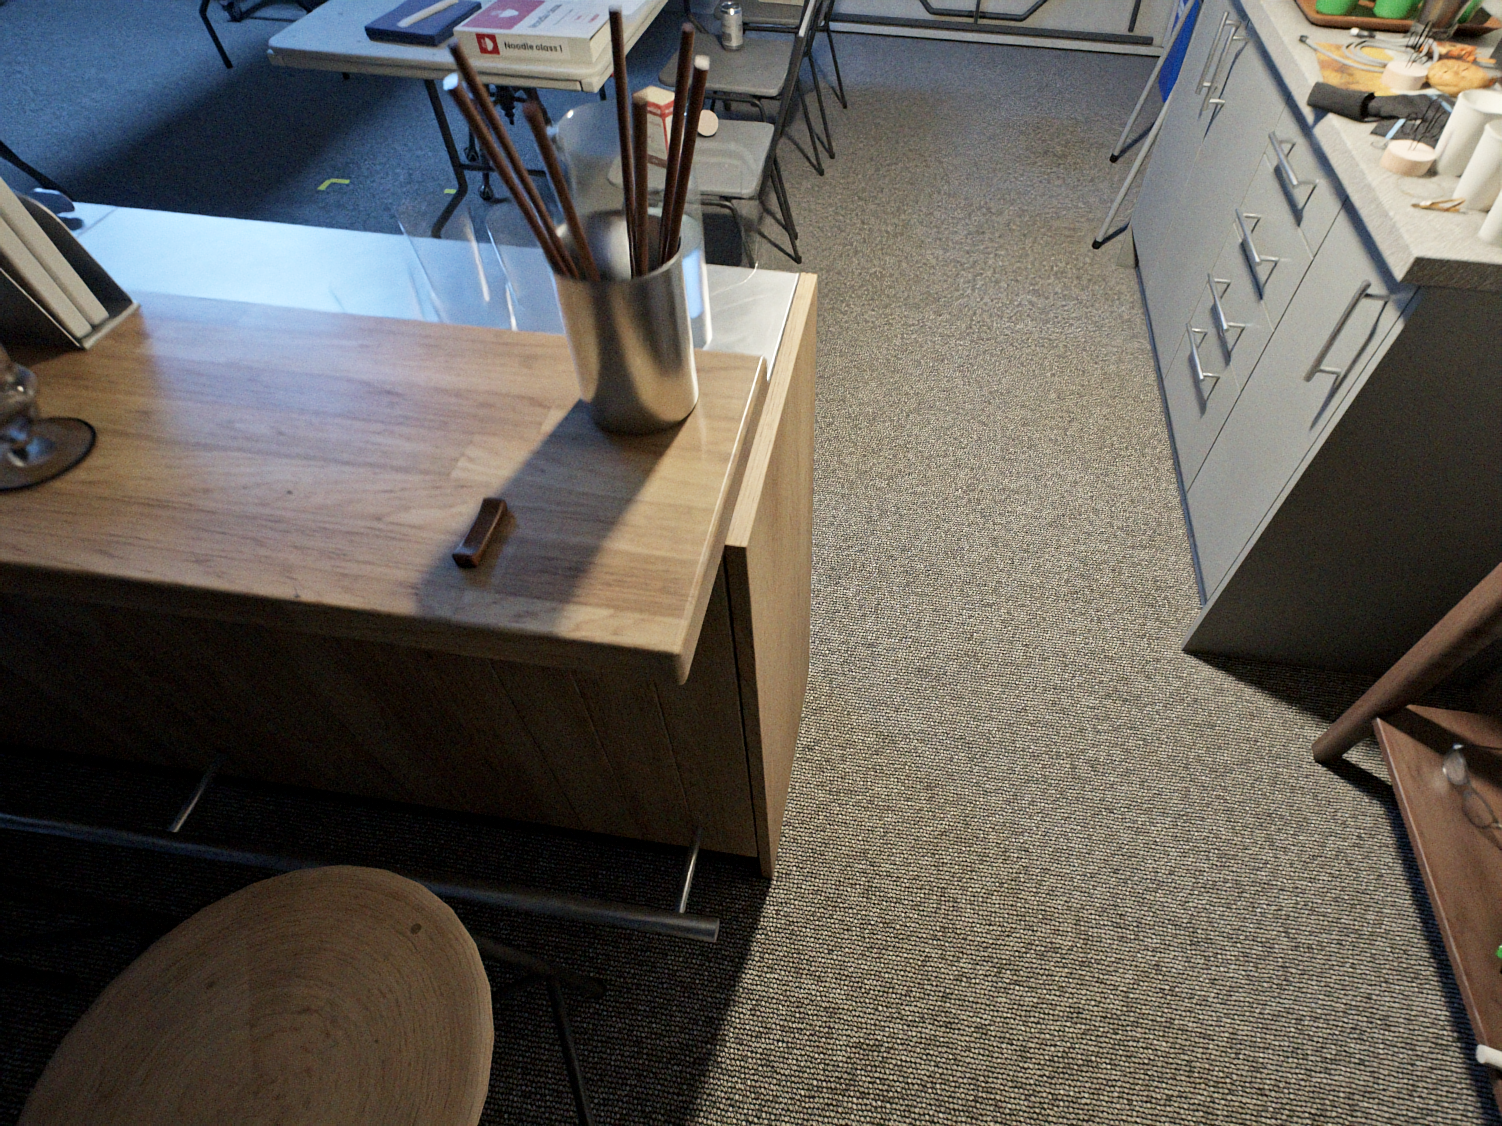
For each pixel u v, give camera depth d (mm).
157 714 1193
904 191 2909
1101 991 1282
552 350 611
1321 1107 1192
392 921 640
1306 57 1398
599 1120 1162
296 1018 598
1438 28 1399
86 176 2847
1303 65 1374
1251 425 1486
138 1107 563
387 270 938
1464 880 1209
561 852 1402
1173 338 1980
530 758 1118
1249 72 1699
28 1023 1225
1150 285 2223
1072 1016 1259
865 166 3024
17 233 553
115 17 3793
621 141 481
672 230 470
